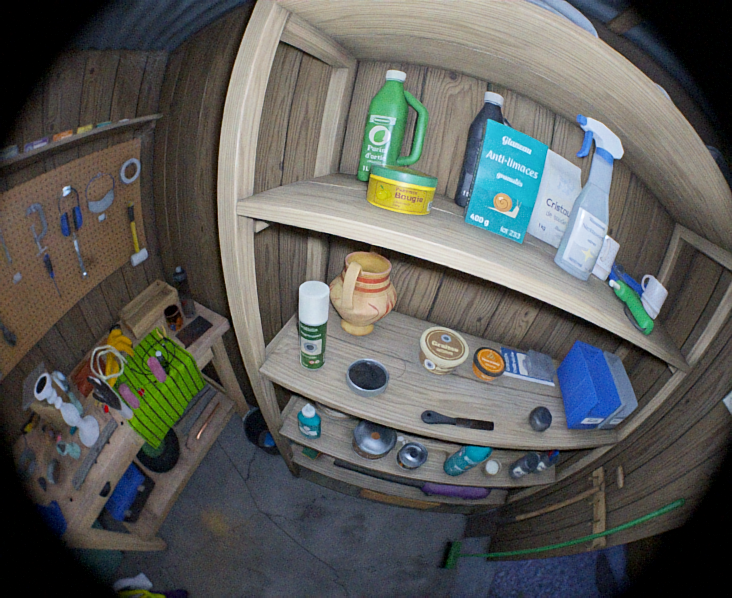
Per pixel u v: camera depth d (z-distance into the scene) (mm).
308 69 401
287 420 703
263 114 499
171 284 1072
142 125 471
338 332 602
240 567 441
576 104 186
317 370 498
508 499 698
